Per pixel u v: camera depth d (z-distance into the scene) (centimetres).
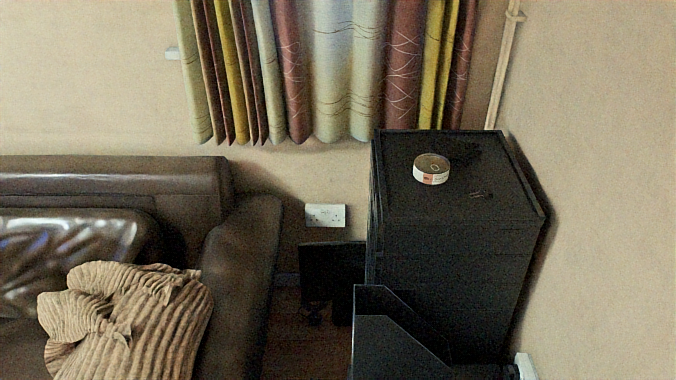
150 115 164.1
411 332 124.5
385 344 113.2
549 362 113.7
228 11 134.2
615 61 86.8
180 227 162.7
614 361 86.7
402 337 111.7
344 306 201.2
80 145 171.0
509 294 121.0
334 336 191.0
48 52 151.2
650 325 76.6
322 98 149.9
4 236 152.1
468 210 108.9
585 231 97.2
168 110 163.0
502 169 121.8
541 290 118.5
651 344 76.3
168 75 155.7
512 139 139.2
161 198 159.7
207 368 118.9
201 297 129.0
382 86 151.8
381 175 118.0
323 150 172.2
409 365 118.0
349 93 153.8
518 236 109.5
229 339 126.3
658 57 75.0
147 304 121.2
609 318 88.3
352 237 196.3
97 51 151.0
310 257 180.1
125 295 123.6
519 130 133.7
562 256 107.3
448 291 120.2
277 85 146.7
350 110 156.9
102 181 158.1
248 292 139.6
